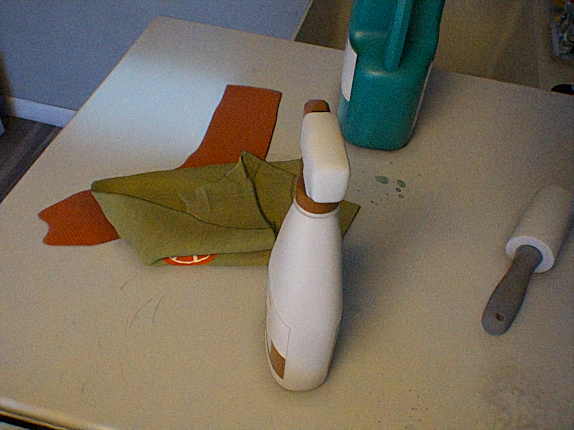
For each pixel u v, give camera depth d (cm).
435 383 57.4
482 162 80.6
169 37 96.1
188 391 55.0
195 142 79.0
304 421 53.8
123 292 61.9
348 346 59.5
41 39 203.1
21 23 200.3
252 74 90.7
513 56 145.3
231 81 89.1
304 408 54.7
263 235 64.5
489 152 82.2
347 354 58.9
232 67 91.6
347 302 63.2
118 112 82.0
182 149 77.8
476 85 93.3
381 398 55.9
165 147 77.8
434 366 58.7
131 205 65.6
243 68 91.7
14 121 228.4
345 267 66.4
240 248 64.0
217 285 63.4
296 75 91.5
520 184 78.1
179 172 71.3
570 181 79.3
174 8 182.8
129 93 85.2
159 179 70.7
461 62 163.5
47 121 228.2
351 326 61.1
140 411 53.3
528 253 64.8
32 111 226.3
